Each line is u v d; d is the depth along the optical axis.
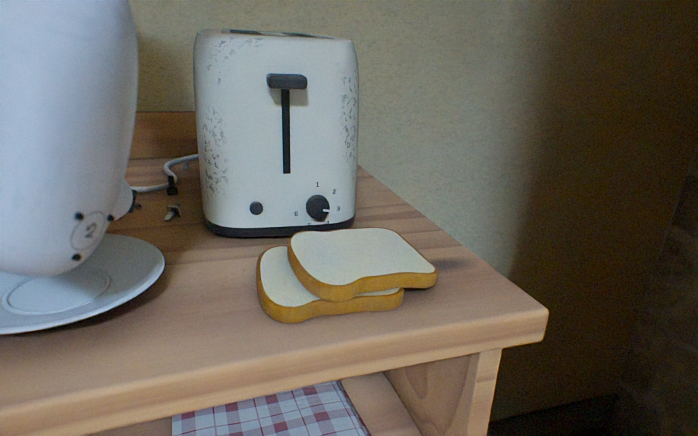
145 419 0.302
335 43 0.438
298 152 0.452
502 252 1.074
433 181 0.943
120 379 0.293
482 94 0.904
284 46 0.424
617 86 0.999
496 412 1.282
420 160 0.915
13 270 0.253
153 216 0.530
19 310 0.343
